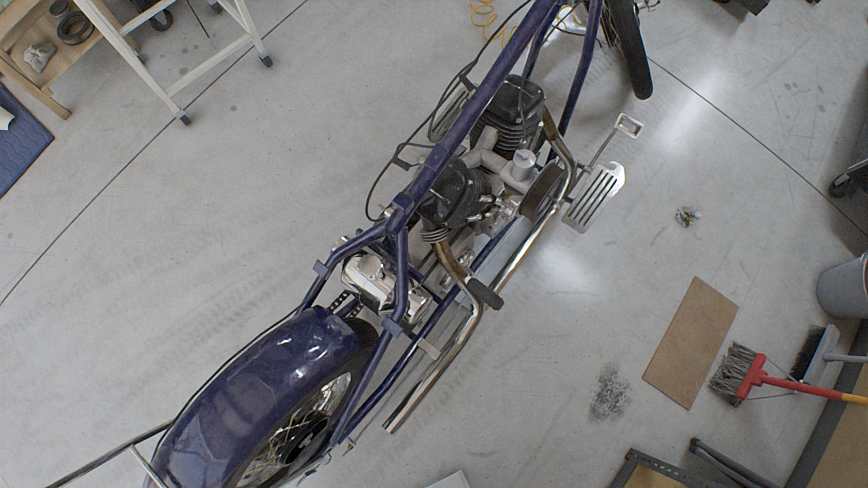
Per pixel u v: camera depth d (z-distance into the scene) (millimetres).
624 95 1826
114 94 1710
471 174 1017
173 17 1816
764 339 1593
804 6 2056
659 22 1941
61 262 1528
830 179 1791
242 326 1512
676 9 1970
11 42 1652
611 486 1410
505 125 1035
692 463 1468
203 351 1483
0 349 1432
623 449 1472
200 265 1556
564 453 1461
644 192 1718
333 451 1426
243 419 788
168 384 1448
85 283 1515
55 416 1391
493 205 1191
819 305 1640
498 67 870
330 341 924
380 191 1661
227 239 1585
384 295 965
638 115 1805
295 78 1764
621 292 1612
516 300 1584
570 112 1250
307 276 1567
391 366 1505
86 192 1600
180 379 1455
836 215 1748
